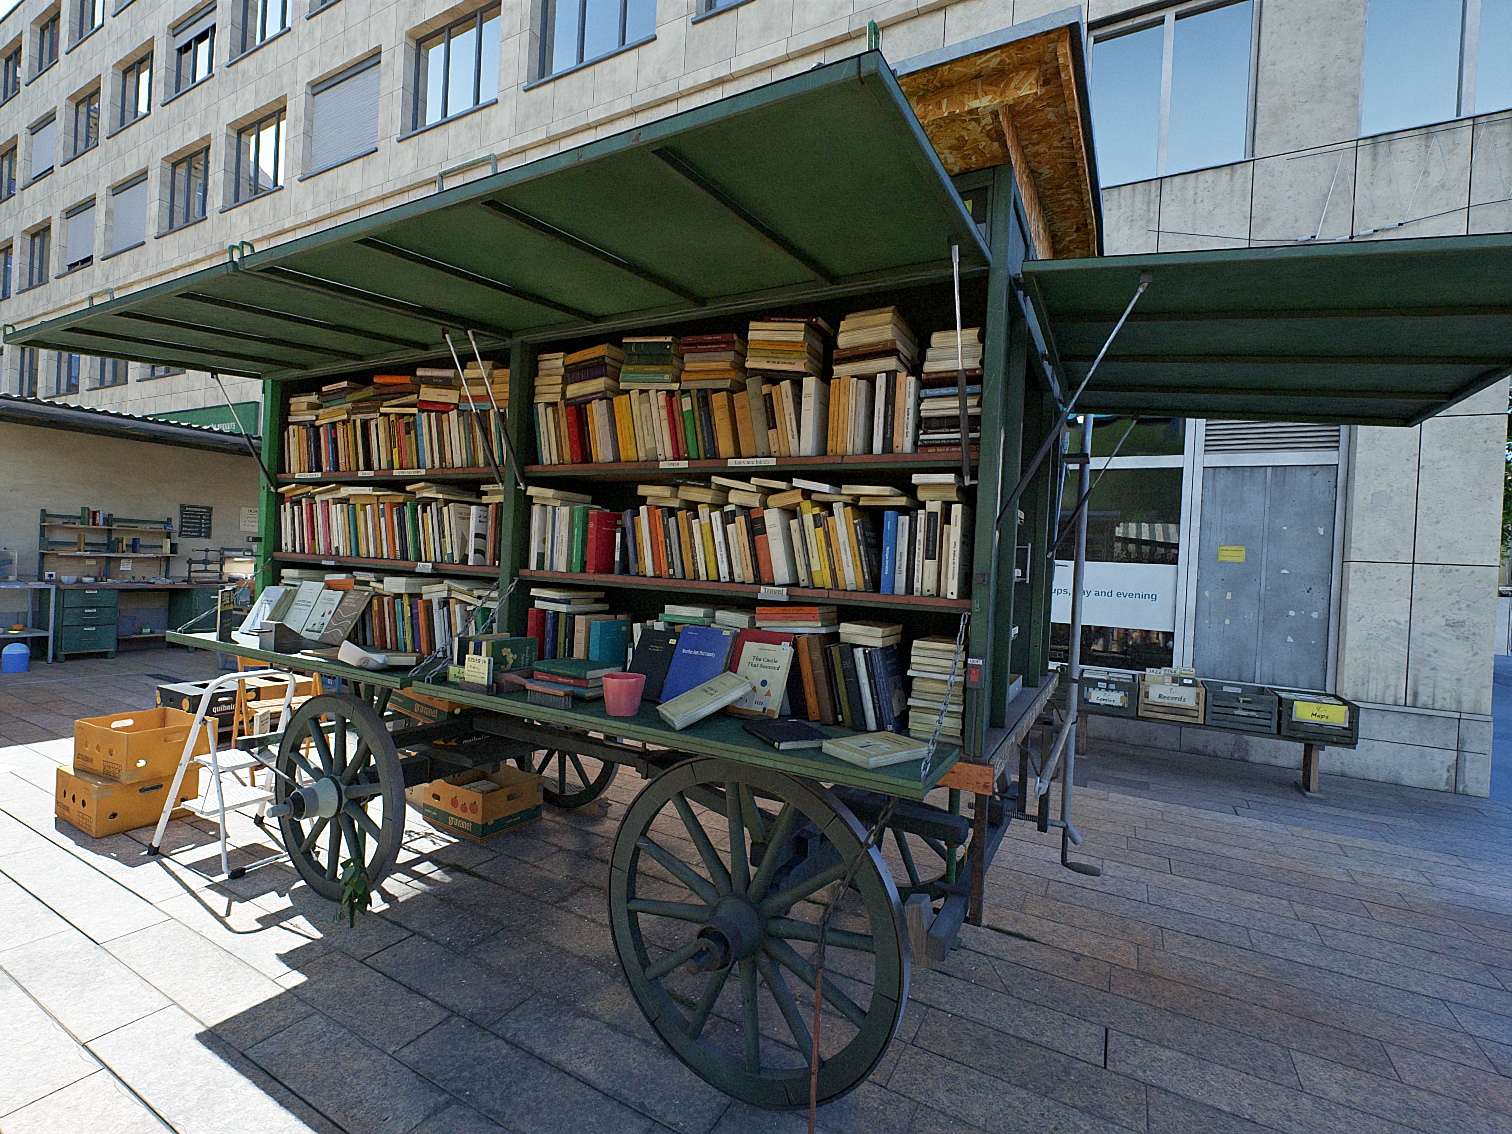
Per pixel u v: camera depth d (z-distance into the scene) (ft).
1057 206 6.552
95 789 10.600
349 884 8.643
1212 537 20.043
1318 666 18.817
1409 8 18.026
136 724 12.157
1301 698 16.550
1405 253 3.958
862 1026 5.586
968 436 4.907
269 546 9.712
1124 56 21.215
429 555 8.226
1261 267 4.537
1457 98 17.545
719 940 5.756
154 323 6.552
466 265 5.121
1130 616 21.067
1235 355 6.254
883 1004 5.504
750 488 6.057
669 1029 6.493
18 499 24.723
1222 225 19.451
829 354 6.758
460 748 10.901
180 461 28.884
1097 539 32.306
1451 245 3.856
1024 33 3.929
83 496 26.256
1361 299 4.789
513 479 7.283
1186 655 20.211
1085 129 5.182
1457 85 17.549
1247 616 19.604
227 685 16.238
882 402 5.524
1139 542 21.294
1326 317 5.021
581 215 4.221
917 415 5.541
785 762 4.484
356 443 8.968
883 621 6.441
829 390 6.098
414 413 8.425
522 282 5.518
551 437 7.268
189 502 29.229
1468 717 16.758
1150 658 21.091
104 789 10.649
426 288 5.678
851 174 3.686
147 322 6.516
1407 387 6.444
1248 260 4.311
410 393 8.574
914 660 5.406
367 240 4.566
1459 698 16.907
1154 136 20.783
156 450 28.155
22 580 24.911
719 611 6.324
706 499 6.354
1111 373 7.342
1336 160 18.255
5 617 24.528
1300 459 19.029
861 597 5.513
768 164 3.578
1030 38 3.989
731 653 6.058
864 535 5.648
